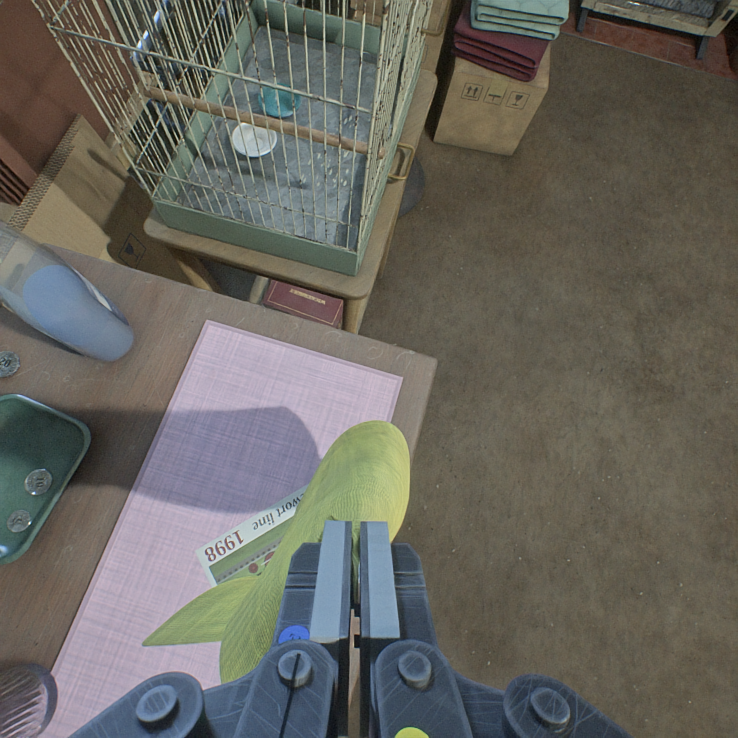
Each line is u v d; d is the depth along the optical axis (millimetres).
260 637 118
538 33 1193
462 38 1232
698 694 1098
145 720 58
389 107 456
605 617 1134
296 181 634
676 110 1653
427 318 1338
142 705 60
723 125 1648
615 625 1130
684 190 1547
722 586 1176
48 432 421
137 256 880
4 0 554
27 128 636
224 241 604
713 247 1486
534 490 1213
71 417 413
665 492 1237
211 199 616
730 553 1202
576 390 1305
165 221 593
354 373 460
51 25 347
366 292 602
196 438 430
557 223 1470
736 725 1085
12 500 402
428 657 69
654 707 1084
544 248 1438
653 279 1434
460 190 1481
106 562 394
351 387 455
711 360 1364
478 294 1374
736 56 1705
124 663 373
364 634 75
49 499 402
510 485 1213
